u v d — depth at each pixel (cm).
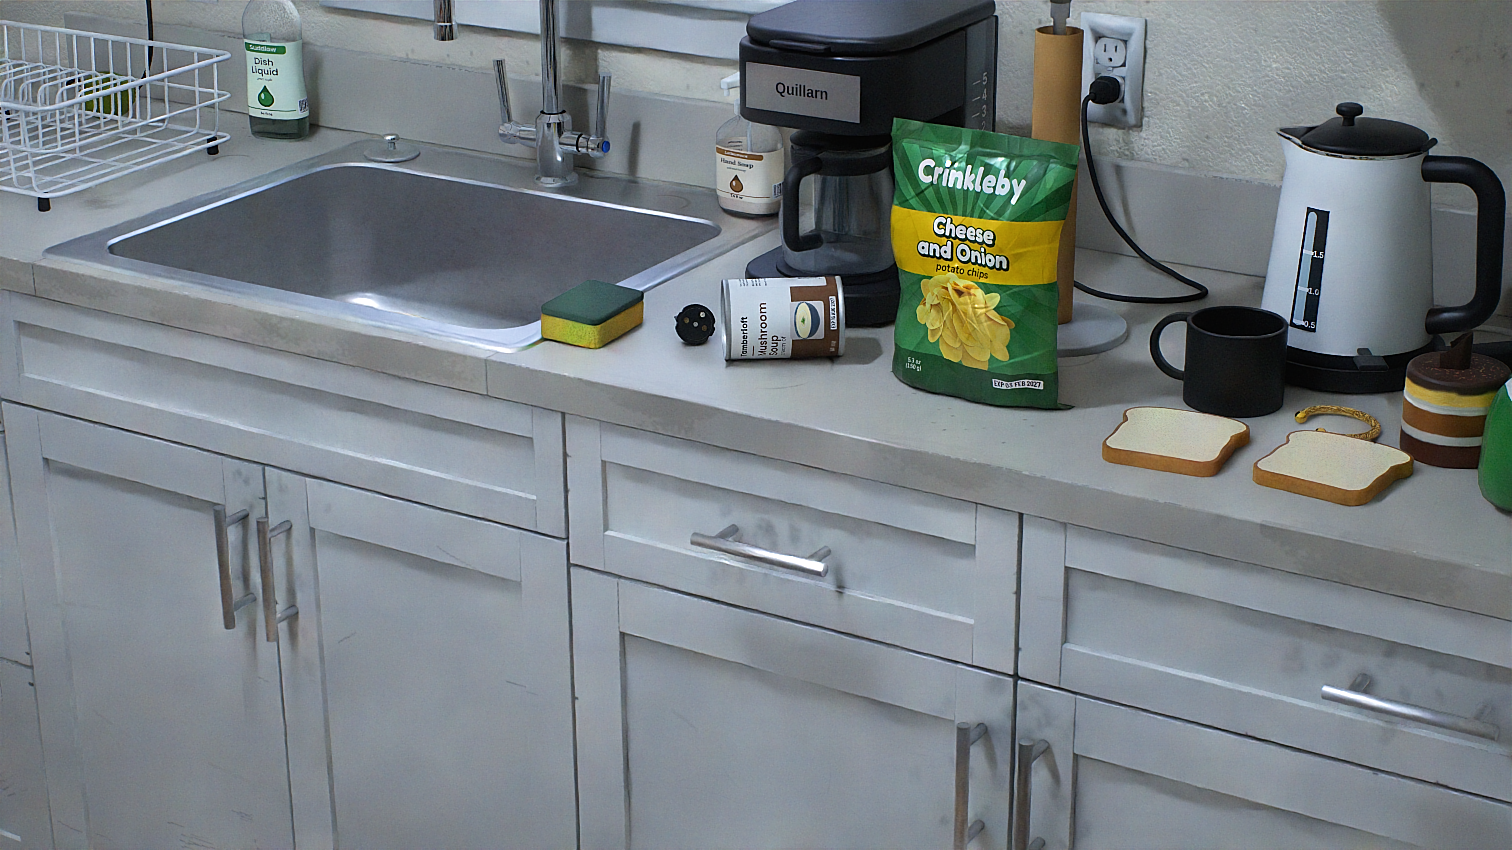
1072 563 209.2
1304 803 204.7
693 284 255.8
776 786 234.8
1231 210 256.0
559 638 242.3
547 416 234.3
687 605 232.6
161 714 278.3
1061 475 207.4
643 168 293.0
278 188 292.5
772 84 238.0
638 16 288.7
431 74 305.3
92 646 281.0
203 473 261.4
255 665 266.5
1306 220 223.8
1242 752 206.3
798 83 236.5
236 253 287.7
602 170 296.3
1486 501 201.7
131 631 276.6
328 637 260.4
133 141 310.9
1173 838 213.4
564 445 234.8
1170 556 204.1
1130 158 263.2
